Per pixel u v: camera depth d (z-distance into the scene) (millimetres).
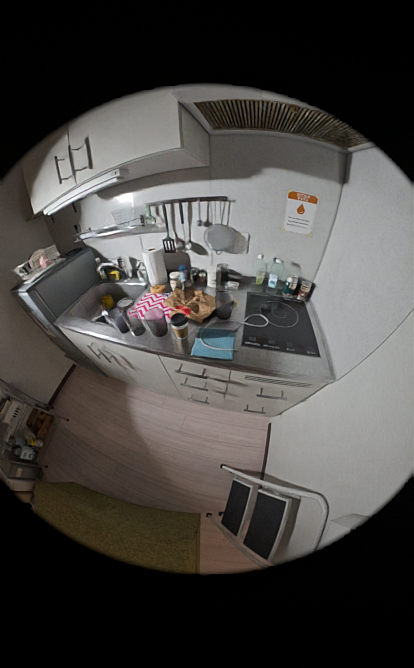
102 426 1037
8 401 534
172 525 418
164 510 593
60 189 329
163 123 177
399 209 140
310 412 561
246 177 473
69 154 196
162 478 788
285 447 658
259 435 997
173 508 625
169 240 764
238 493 536
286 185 451
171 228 743
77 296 903
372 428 220
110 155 251
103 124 148
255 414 1026
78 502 372
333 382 465
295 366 504
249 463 854
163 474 811
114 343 638
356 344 375
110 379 1363
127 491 685
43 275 630
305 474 391
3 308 627
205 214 652
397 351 212
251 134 307
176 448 956
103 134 182
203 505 647
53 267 689
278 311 706
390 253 222
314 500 258
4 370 646
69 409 1103
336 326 508
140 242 842
